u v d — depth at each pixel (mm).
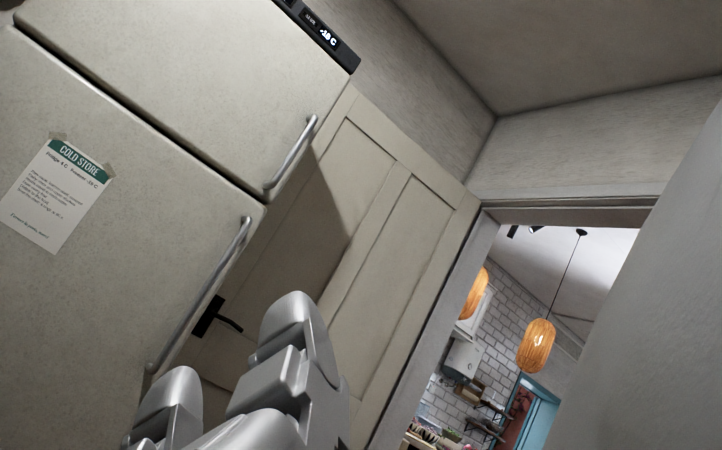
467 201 2321
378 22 2270
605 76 2076
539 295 6061
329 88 1379
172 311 1163
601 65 2035
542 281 5601
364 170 2061
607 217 1954
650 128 1879
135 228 1118
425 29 2368
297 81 1327
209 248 1207
